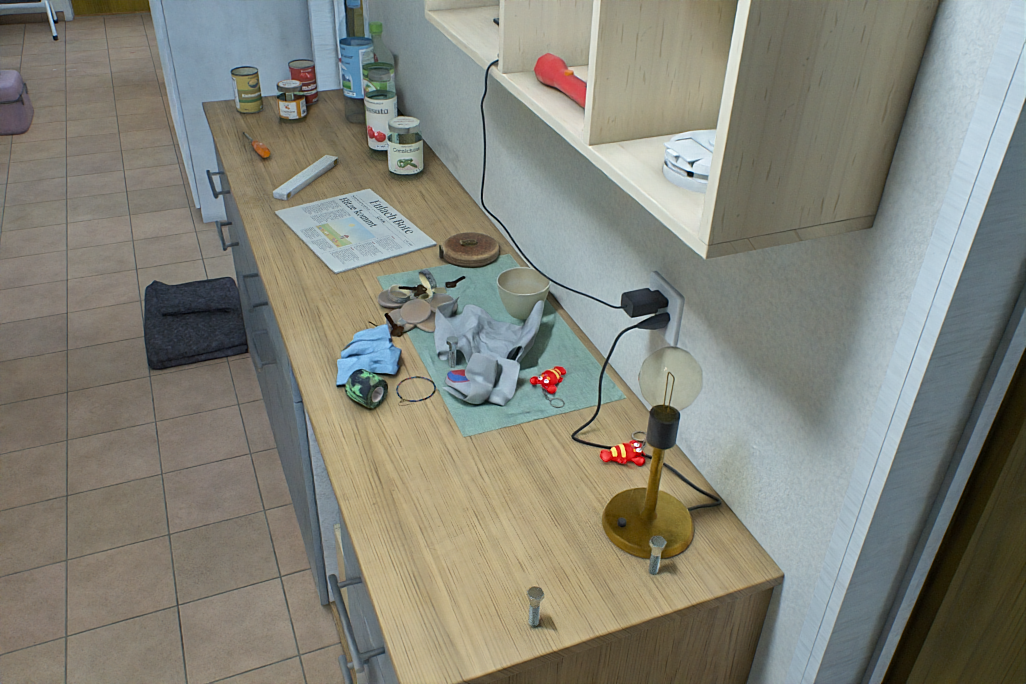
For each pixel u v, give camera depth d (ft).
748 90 2.509
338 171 7.217
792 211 2.824
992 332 2.911
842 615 3.586
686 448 4.494
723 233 2.764
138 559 7.650
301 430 6.043
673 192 3.078
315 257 6.054
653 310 4.300
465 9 4.969
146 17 21.150
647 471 4.393
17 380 9.641
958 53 2.569
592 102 3.304
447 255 5.986
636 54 3.265
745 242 2.820
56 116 15.882
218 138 7.707
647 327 4.335
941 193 2.717
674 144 3.151
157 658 6.859
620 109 3.365
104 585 7.416
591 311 5.244
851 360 3.230
